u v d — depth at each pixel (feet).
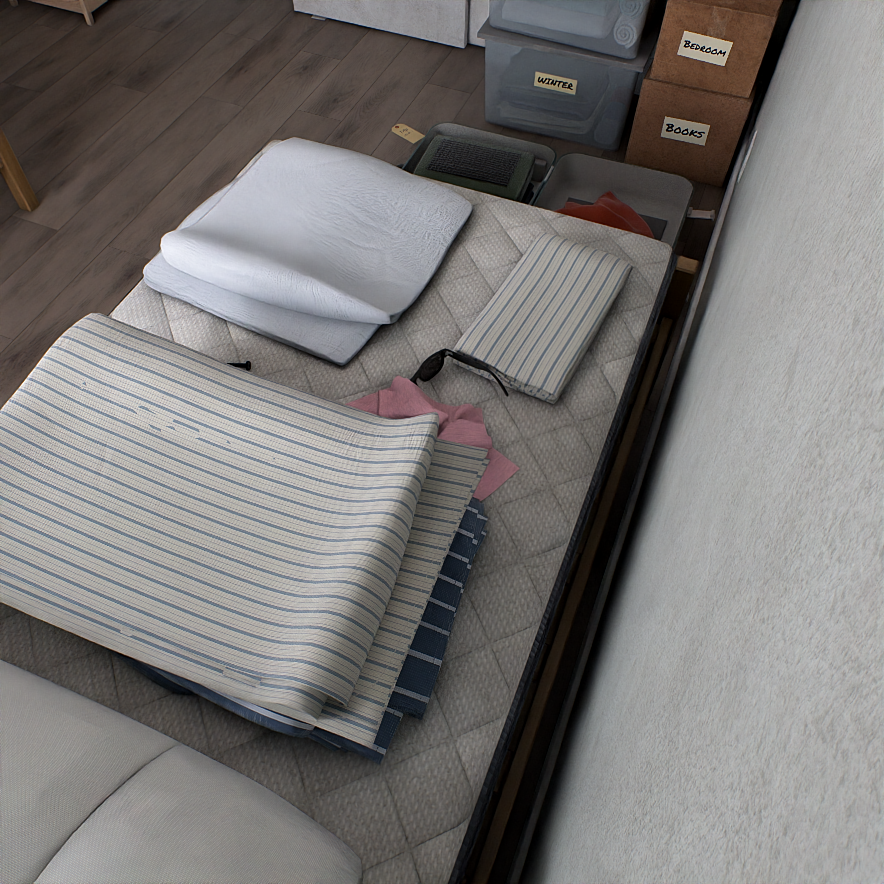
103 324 3.819
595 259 4.734
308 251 4.752
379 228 4.992
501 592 3.657
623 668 2.543
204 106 9.086
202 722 3.293
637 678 2.097
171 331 4.589
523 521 3.876
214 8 10.414
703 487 2.087
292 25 10.174
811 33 3.997
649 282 4.900
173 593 3.253
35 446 3.518
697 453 2.535
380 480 3.336
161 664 3.115
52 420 3.581
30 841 2.277
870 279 1.066
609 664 3.130
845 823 0.584
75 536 3.375
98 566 3.320
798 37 5.144
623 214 7.902
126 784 2.529
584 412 4.284
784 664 0.863
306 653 2.844
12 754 2.525
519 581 3.698
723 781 0.944
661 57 7.508
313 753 3.224
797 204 2.153
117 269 7.487
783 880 0.662
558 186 8.124
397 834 3.058
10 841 2.270
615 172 7.895
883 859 0.512
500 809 3.802
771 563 1.075
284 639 3.021
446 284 4.838
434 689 3.388
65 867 2.235
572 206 7.781
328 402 3.693
